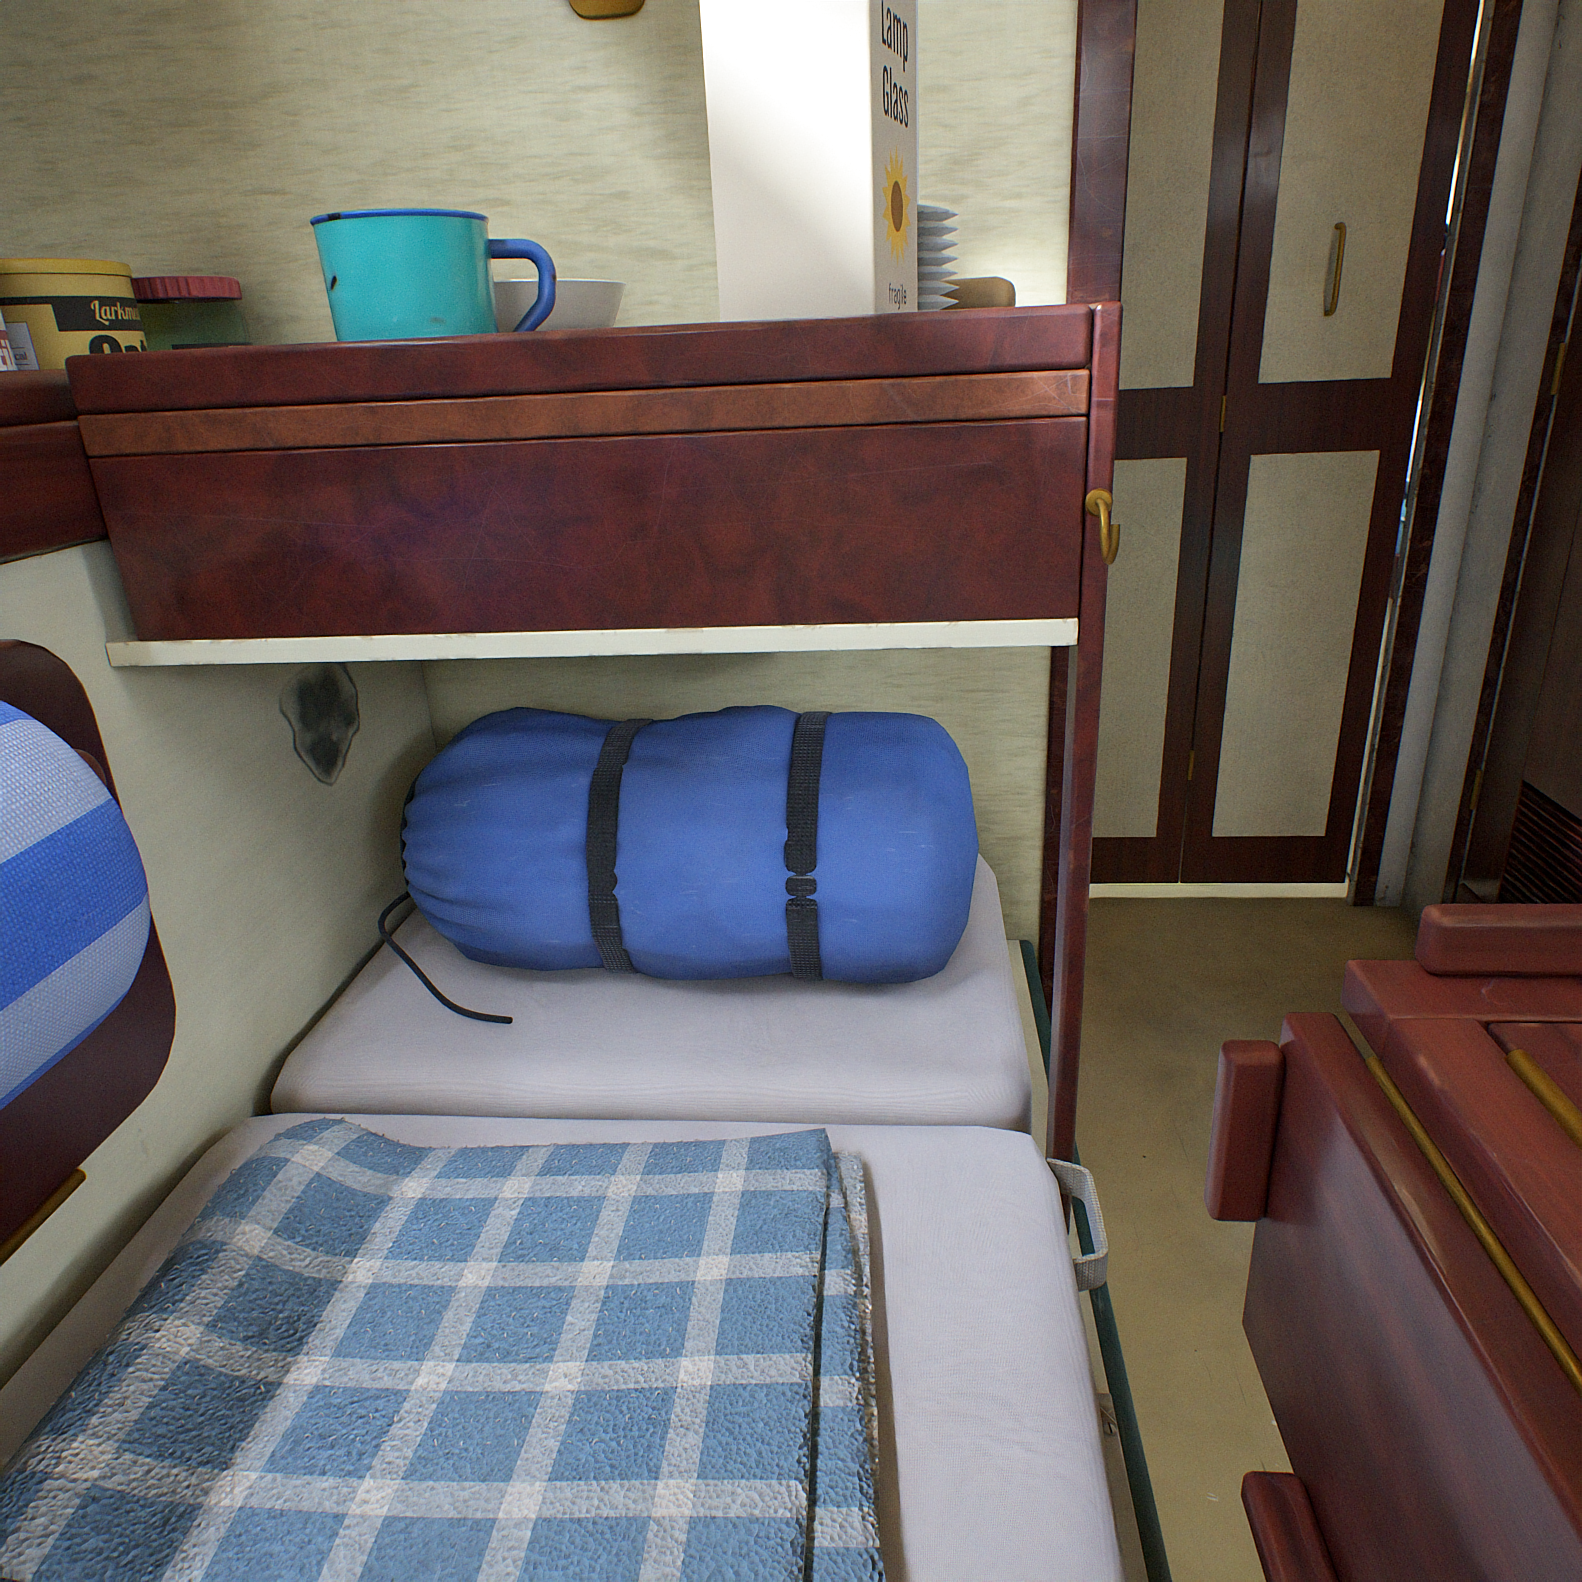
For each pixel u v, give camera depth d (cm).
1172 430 164.0
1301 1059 36.1
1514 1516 23.6
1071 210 72.4
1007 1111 60.0
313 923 71.9
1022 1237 49.5
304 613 51.8
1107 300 74.1
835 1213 48.6
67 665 49.0
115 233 78.3
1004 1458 40.0
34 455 47.1
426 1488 37.2
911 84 50.7
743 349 45.8
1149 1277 116.0
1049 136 71.3
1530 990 34.9
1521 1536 23.3
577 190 74.7
